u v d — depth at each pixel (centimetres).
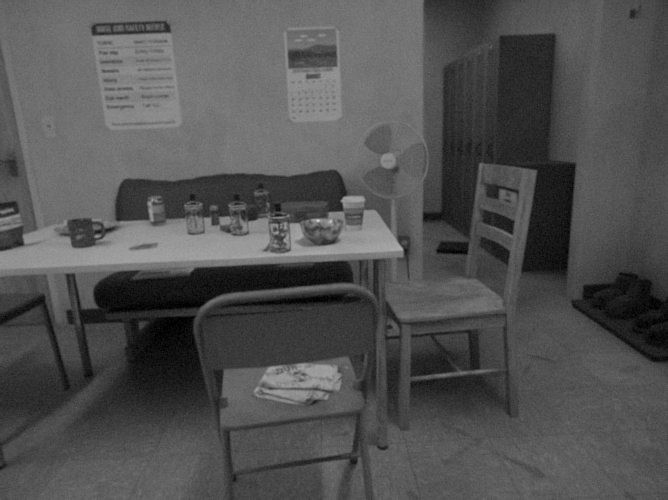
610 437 169.8
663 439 167.6
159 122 270.4
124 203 266.3
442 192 580.6
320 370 128.3
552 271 365.3
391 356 238.0
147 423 190.0
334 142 276.0
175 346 260.1
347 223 176.5
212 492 151.4
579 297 303.7
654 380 205.9
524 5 430.2
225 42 261.4
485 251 432.8
